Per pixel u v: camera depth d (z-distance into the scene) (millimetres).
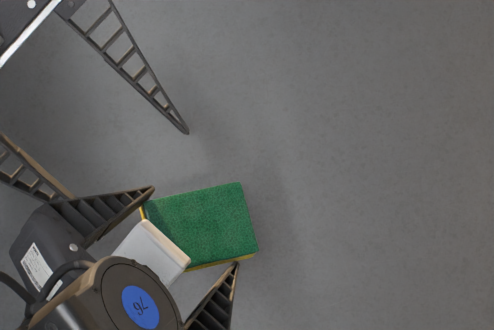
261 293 836
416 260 837
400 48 844
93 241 550
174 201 620
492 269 836
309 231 838
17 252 496
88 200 558
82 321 344
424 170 840
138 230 444
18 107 844
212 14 847
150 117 843
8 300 837
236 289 837
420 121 841
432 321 834
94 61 846
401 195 839
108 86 845
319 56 844
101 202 563
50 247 480
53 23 847
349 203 839
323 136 842
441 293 835
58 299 380
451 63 843
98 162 842
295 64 844
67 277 474
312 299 836
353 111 842
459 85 843
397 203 839
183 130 597
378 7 846
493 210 838
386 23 845
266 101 843
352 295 836
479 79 843
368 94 843
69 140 843
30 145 843
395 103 842
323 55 844
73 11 554
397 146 841
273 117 842
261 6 847
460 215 838
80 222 534
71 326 342
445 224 838
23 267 492
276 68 844
